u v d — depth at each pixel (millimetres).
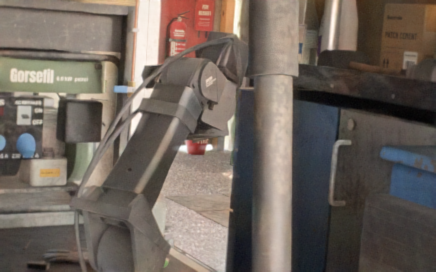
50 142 2813
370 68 1743
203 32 7915
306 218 1712
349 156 1591
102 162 3360
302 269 1723
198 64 1095
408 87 1444
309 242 1702
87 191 1019
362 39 1990
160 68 1056
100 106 2713
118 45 2664
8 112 2569
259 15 520
